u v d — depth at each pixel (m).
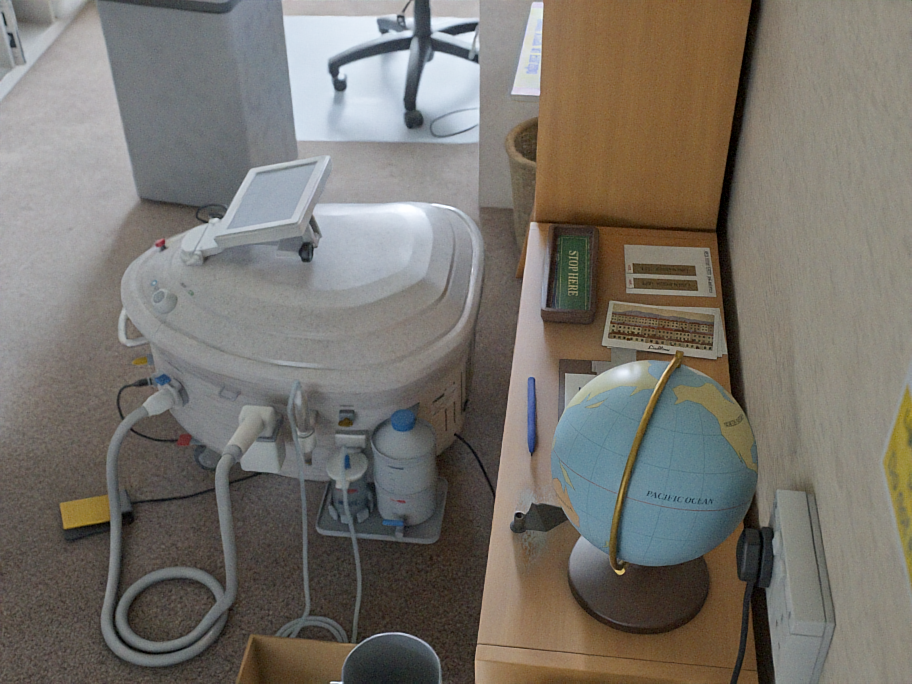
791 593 0.967
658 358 1.546
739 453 1.083
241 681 1.840
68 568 2.311
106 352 2.827
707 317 1.608
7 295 3.009
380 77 3.927
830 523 0.988
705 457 1.062
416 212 2.400
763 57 1.555
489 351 2.813
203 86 3.043
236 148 3.136
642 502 1.063
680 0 1.570
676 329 1.589
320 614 2.217
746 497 1.098
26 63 3.986
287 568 2.304
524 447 1.420
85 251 3.158
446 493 2.282
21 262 3.122
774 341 1.319
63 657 2.150
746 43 1.736
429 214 2.407
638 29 1.603
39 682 2.109
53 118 3.735
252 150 3.173
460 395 2.336
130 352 2.826
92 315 2.940
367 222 2.355
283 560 2.320
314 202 2.260
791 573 0.983
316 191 2.276
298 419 2.097
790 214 1.274
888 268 0.860
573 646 1.196
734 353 1.634
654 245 1.748
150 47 3.014
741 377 1.552
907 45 0.851
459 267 2.321
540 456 1.407
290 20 4.285
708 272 1.692
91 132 3.662
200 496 2.456
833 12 1.122
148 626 2.201
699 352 1.550
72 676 2.118
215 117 3.093
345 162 3.505
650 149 1.715
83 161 3.526
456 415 2.348
